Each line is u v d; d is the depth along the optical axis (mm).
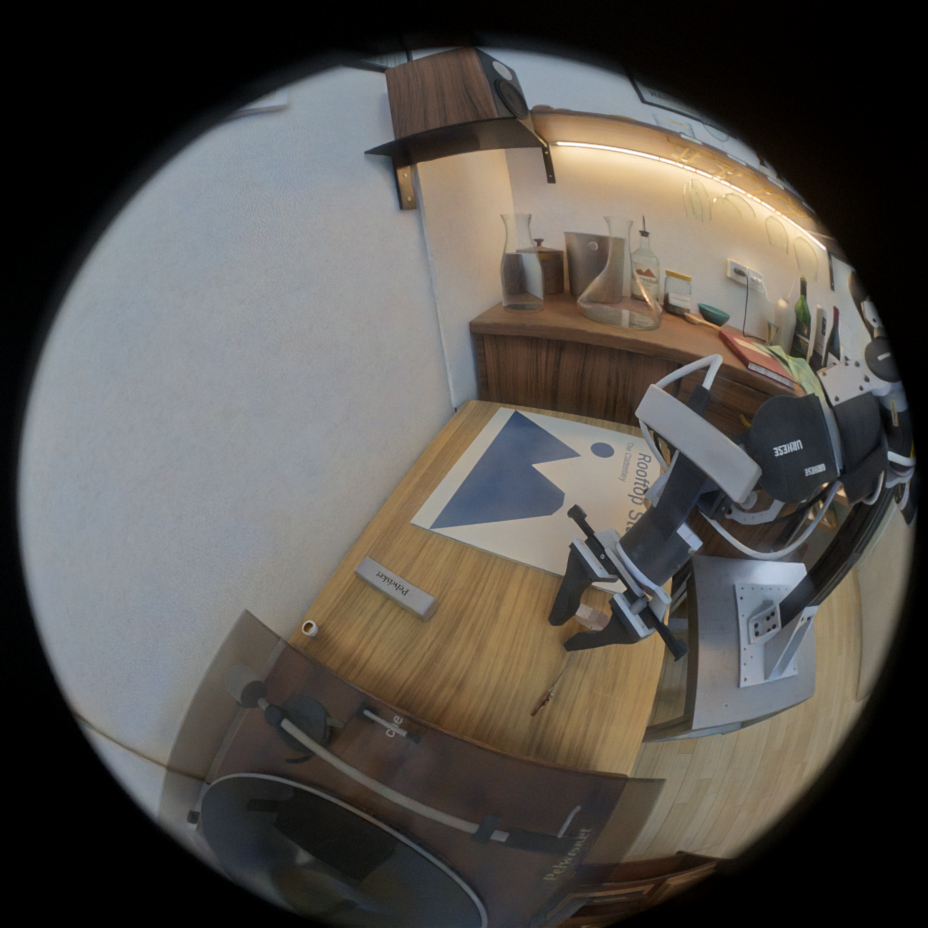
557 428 568
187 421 201
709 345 481
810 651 332
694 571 592
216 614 257
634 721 239
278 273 234
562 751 234
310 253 256
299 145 133
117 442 132
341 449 407
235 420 253
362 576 372
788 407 114
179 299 145
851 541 191
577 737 241
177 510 207
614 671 283
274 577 336
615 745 226
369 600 380
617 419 642
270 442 300
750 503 197
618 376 575
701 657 457
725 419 491
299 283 264
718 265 530
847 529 209
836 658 451
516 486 479
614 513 421
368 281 356
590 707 262
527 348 618
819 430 93
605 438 535
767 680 350
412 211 367
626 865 282
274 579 337
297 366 306
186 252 122
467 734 260
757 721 424
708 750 563
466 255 556
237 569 284
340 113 123
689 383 489
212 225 129
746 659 407
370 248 333
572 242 597
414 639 340
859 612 479
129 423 141
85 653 70
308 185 194
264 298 233
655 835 377
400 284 415
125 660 127
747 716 323
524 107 157
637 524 239
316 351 323
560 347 587
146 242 67
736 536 651
